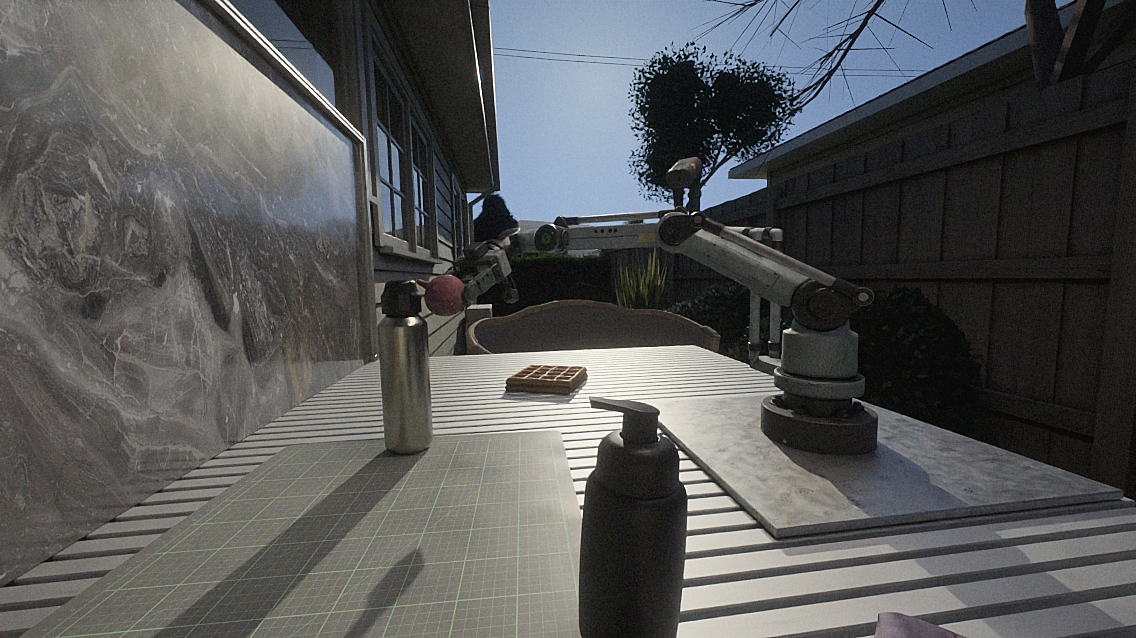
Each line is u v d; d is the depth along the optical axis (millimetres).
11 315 393
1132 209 1574
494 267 762
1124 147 1590
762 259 663
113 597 360
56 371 431
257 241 790
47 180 428
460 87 3124
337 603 349
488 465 601
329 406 910
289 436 737
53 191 434
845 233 2997
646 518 265
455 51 2630
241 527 460
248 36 771
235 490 543
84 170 467
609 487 280
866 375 1714
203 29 664
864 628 320
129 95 527
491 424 780
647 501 270
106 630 326
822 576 372
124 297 511
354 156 1329
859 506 461
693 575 376
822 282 592
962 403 1799
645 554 266
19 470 396
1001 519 457
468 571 384
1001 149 2006
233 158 727
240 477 584
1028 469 538
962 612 332
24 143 409
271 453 666
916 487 499
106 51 498
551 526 451
